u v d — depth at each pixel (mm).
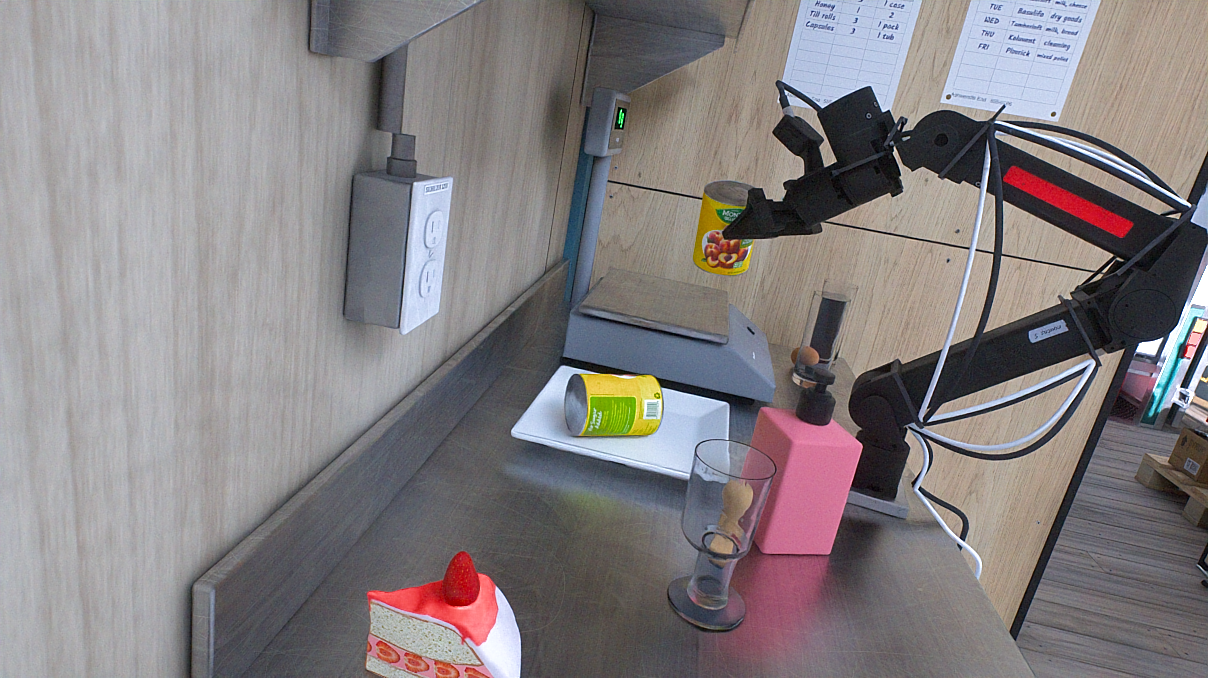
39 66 259
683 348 1069
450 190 561
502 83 812
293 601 512
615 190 1490
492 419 884
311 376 507
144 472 357
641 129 1450
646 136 1452
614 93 1050
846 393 1217
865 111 756
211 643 419
